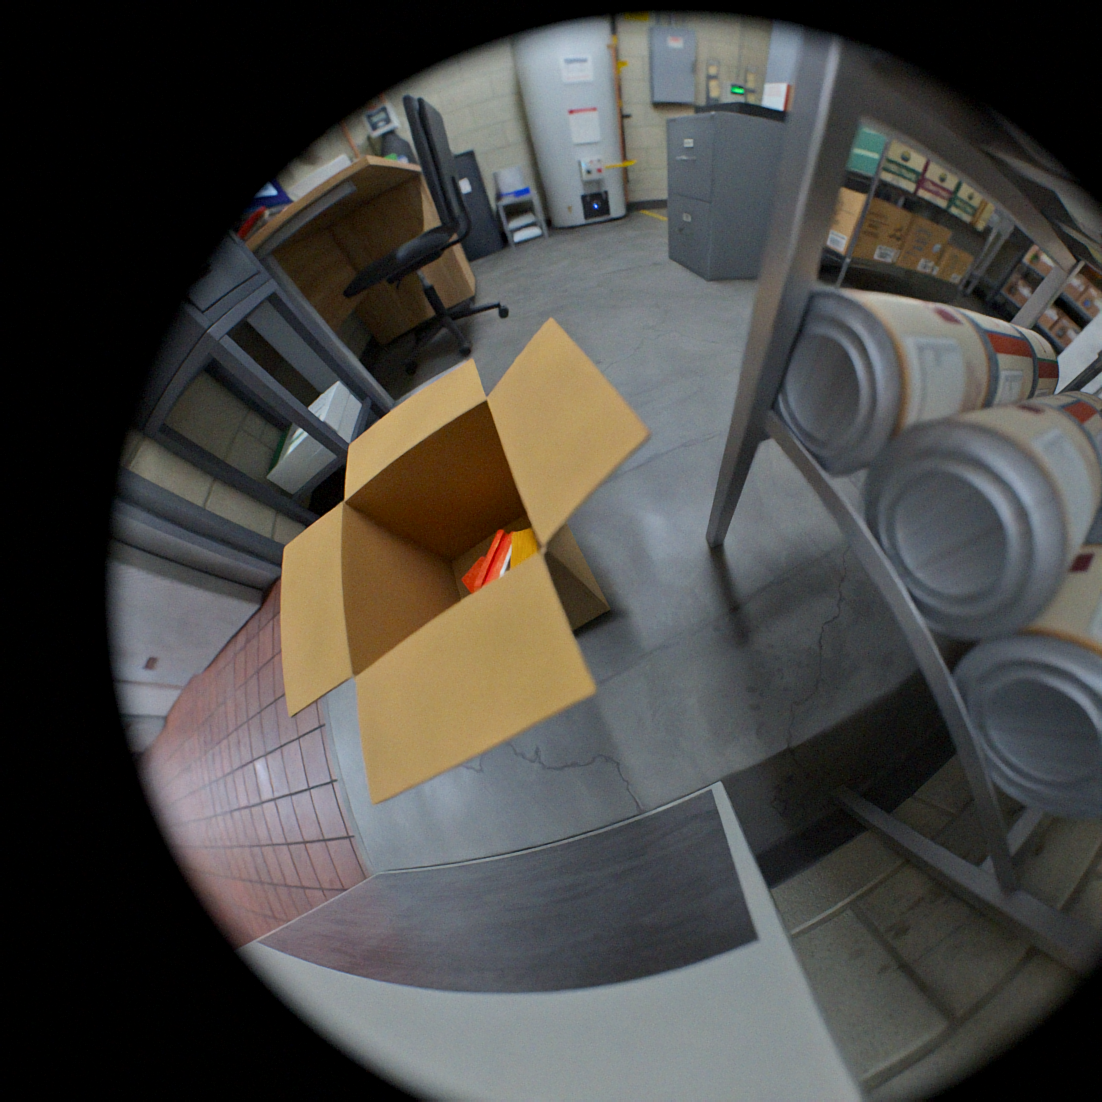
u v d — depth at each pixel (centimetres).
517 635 23.2
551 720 49.5
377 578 33.0
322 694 20.8
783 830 43.4
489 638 23.3
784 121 34.3
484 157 75.8
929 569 17.6
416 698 21.3
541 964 13.9
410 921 19.1
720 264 91.5
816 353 18.2
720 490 41.7
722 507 44.0
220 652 47.6
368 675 22.7
